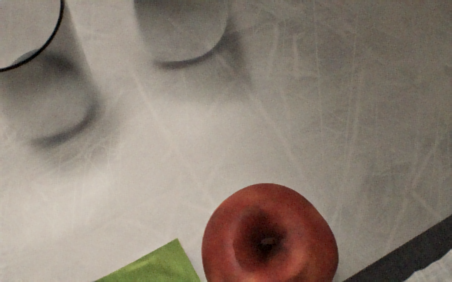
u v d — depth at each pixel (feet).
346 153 2.038
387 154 2.035
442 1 2.114
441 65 2.079
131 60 2.097
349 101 2.064
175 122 2.062
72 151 2.051
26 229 2.014
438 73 2.075
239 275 1.788
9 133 2.064
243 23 2.111
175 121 2.062
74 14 2.125
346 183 2.022
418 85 2.070
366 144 2.041
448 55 2.084
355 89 2.071
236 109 2.066
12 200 2.029
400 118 2.053
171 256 1.979
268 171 2.032
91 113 2.070
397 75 2.076
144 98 2.076
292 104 2.066
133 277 1.969
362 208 2.009
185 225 2.009
